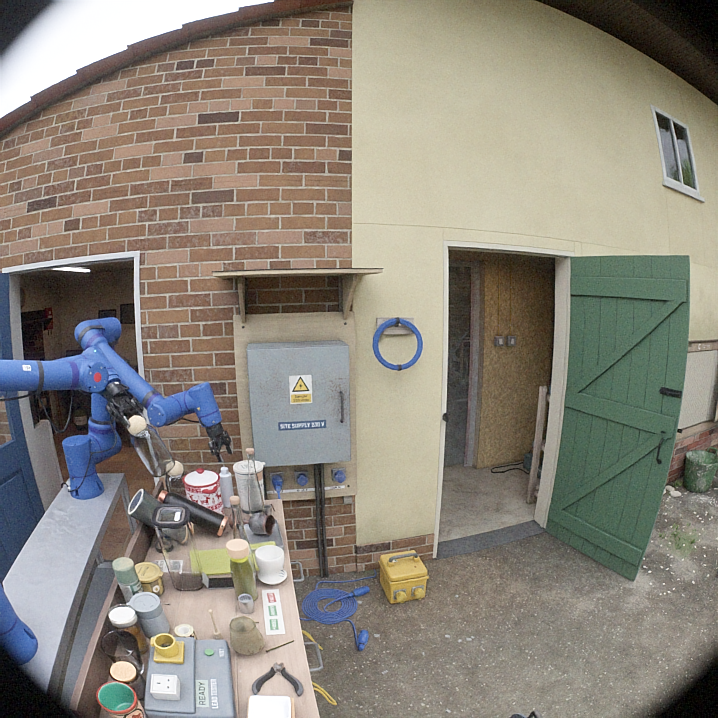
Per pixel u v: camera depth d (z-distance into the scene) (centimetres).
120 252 186.6
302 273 177.1
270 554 115.9
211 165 191.5
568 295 252.5
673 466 306.1
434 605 204.7
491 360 381.2
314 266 211.2
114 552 230.7
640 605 168.5
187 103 182.3
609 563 211.7
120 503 301.3
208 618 91.8
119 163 178.7
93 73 162.9
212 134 188.8
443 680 146.2
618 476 213.3
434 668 155.0
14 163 159.4
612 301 216.2
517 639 167.8
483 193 226.4
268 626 91.8
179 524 97.1
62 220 175.0
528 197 233.4
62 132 165.5
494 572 231.0
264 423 188.1
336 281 214.8
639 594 178.3
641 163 253.5
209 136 188.6
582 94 234.2
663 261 179.4
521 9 214.9
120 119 174.1
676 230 270.3
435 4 202.1
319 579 231.7
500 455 398.7
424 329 229.0
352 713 127.7
